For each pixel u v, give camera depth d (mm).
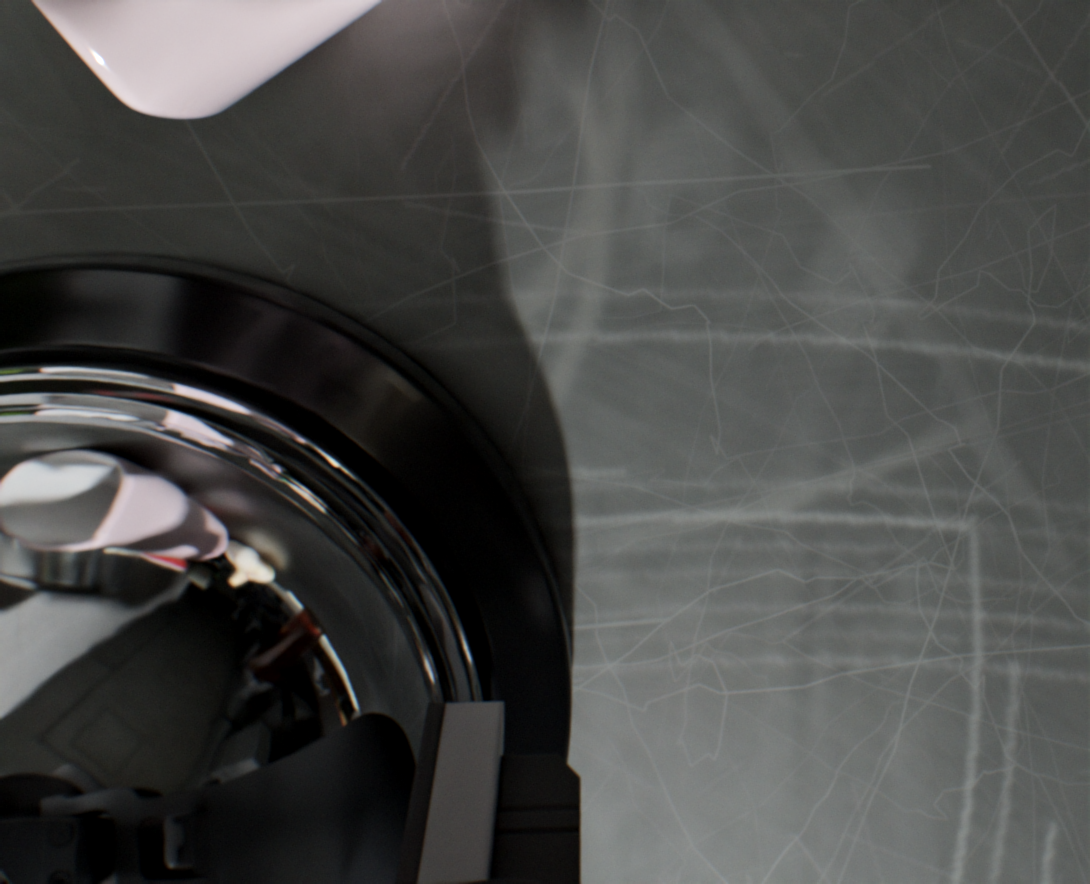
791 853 234
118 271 207
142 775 171
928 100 229
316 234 219
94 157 215
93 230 216
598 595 228
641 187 224
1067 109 231
